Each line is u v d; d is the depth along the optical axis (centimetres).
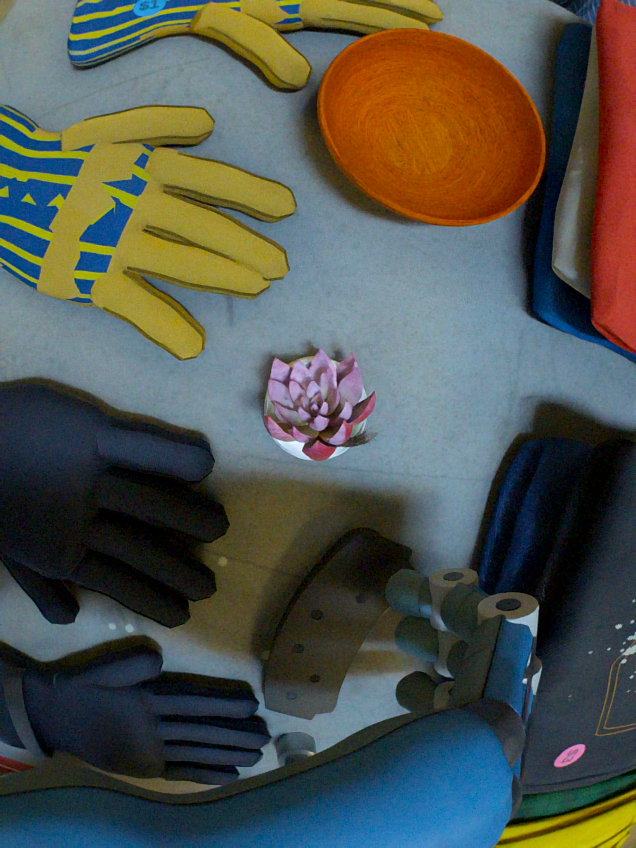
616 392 30.5
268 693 31.5
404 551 29.7
